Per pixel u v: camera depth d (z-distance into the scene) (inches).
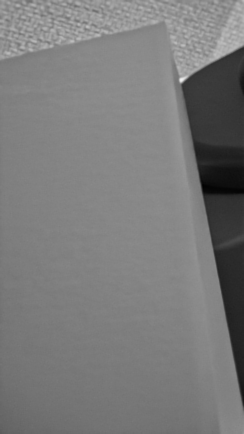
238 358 2.49
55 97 1.98
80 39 4.93
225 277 2.39
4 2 4.74
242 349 2.48
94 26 4.93
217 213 2.44
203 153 2.48
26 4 4.78
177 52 5.12
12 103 2.00
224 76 2.72
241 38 5.19
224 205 2.45
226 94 2.65
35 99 1.99
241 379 2.52
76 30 4.91
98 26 4.93
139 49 2.10
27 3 4.77
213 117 2.58
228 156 2.44
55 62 2.15
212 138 2.50
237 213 2.42
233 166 2.44
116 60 2.08
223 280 2.39
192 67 5.18
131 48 2.12
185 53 5.13
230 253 2.37
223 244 2.36
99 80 2.00
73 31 4.90
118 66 2.04
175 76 2.08
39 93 2.02
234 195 2.48
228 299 2.42
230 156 2.44
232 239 2.36
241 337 2.47
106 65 2.06
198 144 2.50
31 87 2.06
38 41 4.87
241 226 2.37
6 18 4.78
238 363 2.50
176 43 5.10
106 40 2.19
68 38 4.91
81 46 2.20
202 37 5.12
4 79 2.13
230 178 2.46
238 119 2.54
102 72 2.04
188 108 2.64
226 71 2.74
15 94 2.04
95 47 2.17
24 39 4.85
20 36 4.84
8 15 4.77
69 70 2.09
